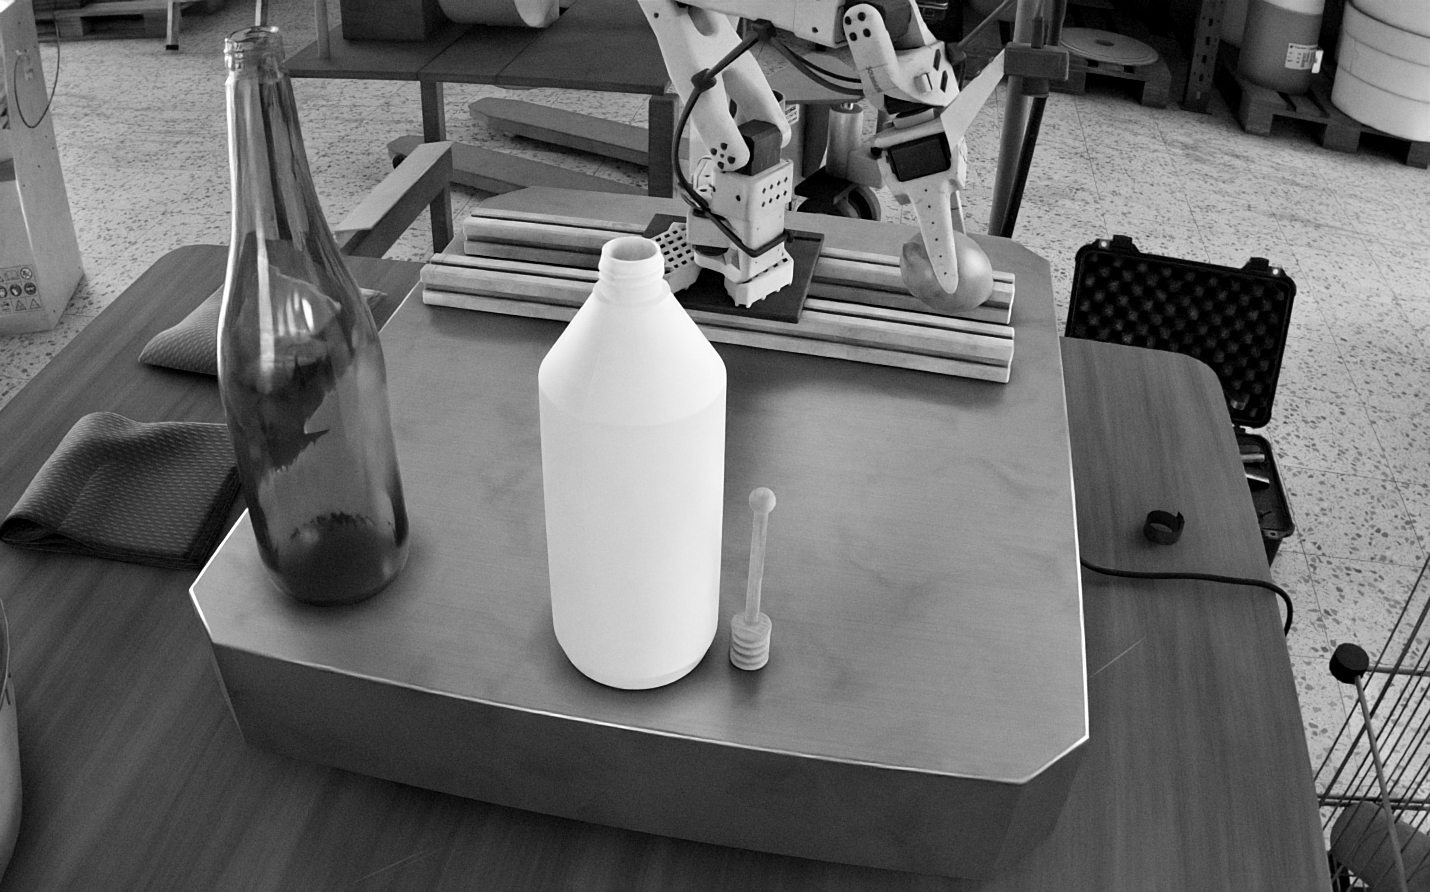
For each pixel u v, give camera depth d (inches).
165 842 25.36
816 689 24.14
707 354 20.92
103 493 35.01
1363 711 48.06
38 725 27.83
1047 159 148.77
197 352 41.13
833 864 25.90
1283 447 98.80
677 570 22.11
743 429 31.37
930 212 26.74
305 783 27.17
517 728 23.93
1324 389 106.75
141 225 129.75
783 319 33.35
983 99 25.74
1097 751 28.49
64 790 26.23
